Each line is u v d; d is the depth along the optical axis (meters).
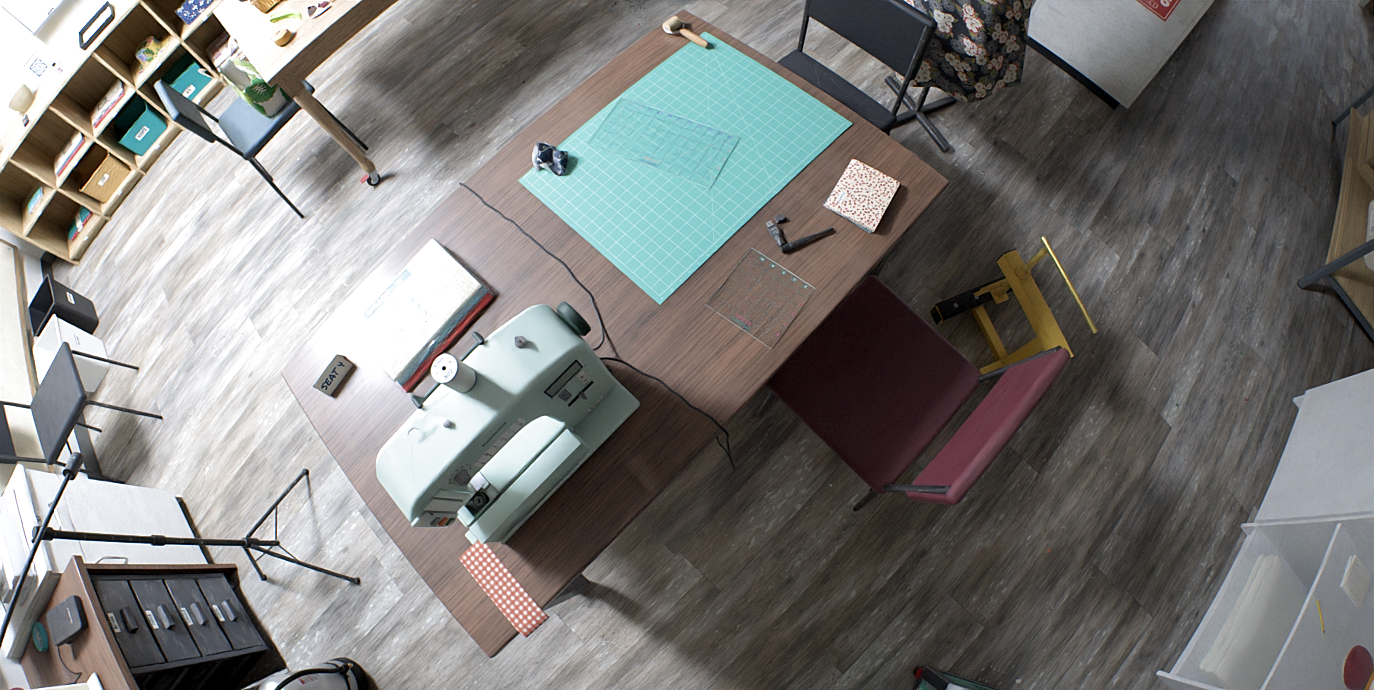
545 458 0.948
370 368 1.115
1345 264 1.454
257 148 1.751
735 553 1.691
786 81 1.219
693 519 1.727
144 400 2.015
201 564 1.609
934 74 1.593
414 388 1.095
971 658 1.541
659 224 1.142
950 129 2.025
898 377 1.324
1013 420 0.942
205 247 2.197
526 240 1.160
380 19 2.485
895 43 1.320
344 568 1.757
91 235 2.327
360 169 2.199
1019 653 1.528
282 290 2.076
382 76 2.349
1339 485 1.129
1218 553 1.519
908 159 1.147
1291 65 2.069
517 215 1.179
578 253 1.142
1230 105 2.002
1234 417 1.637
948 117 2.041
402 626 1.694
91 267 2.296
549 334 0.800
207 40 2.457
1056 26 1.902
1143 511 1.597
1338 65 2.069
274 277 2.098
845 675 1.566
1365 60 2.083
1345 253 1.564
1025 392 0.964
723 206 1.142
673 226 1.138
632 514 1.001
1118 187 1.915
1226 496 1.568
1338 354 1.637
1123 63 1.777
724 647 1.619
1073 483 1.650
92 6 1.718
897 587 1.623
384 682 1.645
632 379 1.065
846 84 1.560
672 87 1.236
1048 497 1.648
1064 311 1.802
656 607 1.665
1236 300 1.751
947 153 1.997
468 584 0.987
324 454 1.872
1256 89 2.025
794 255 1.105
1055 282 1.832
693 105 1.217
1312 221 1.808
